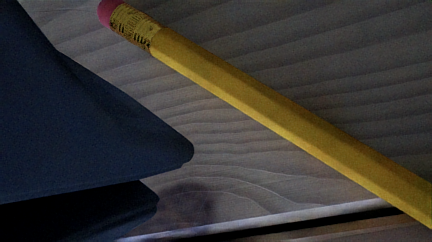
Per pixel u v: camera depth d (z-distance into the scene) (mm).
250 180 183
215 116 189
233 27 191
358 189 173
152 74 198
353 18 179
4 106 55
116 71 202
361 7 179
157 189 193
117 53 202
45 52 56
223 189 186
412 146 170
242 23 190
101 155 76
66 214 88
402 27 175
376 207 173
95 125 70
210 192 187
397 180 163
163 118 195
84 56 206
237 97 180
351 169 167
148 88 197
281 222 181
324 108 179
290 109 175
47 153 66
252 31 189
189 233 189
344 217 182
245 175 184
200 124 190
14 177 63
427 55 172
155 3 200
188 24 196
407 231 168
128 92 200
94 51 205
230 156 186
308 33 183
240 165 185
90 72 101
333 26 181
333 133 171
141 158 86
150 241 193
